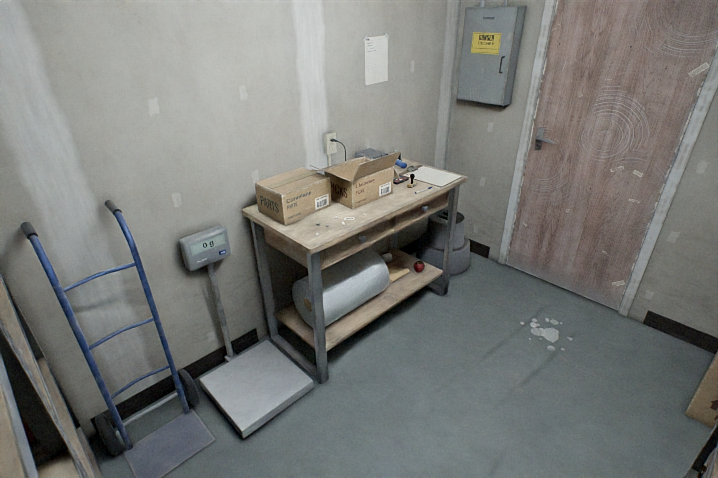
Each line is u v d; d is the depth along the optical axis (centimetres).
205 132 187.3
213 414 210.0
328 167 223.7
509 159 291.8
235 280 227.5
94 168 161.9
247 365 227.4
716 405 195.5
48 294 166.1
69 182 157.8
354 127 249.9
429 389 221.7
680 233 234.2
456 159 323.6
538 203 288.5
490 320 269.2
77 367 184.2
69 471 84.1
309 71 214.3
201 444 194.7
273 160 217.7
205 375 232.1
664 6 206.2
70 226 163.1
